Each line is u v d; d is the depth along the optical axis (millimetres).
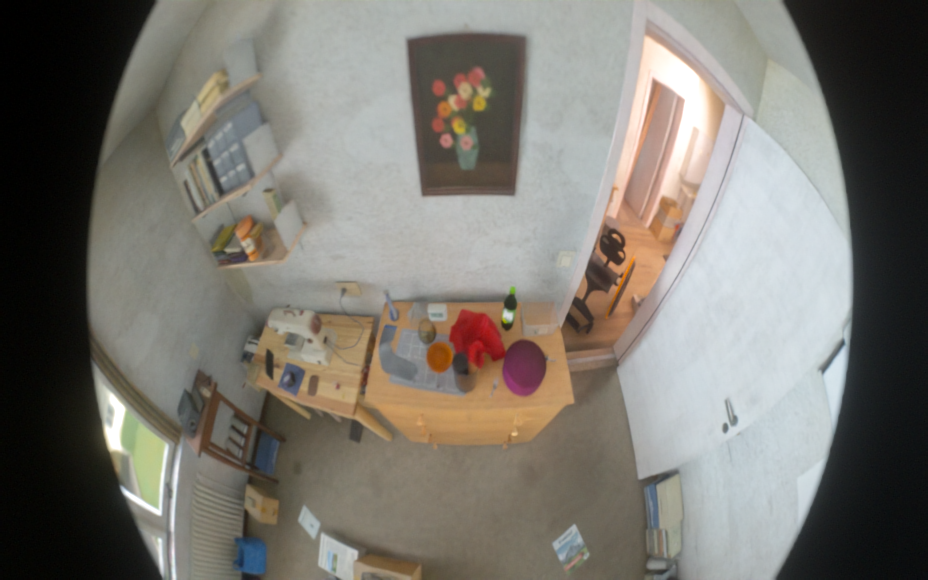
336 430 1496
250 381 895
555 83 545
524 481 1332
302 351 1012
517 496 1272
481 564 995
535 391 887
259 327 1520
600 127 612
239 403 1128
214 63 259
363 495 1232
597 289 1843
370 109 596
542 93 571
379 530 1096
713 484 524
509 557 1015
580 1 365
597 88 531
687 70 1359
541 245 953
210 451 527
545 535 1082
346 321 1226
